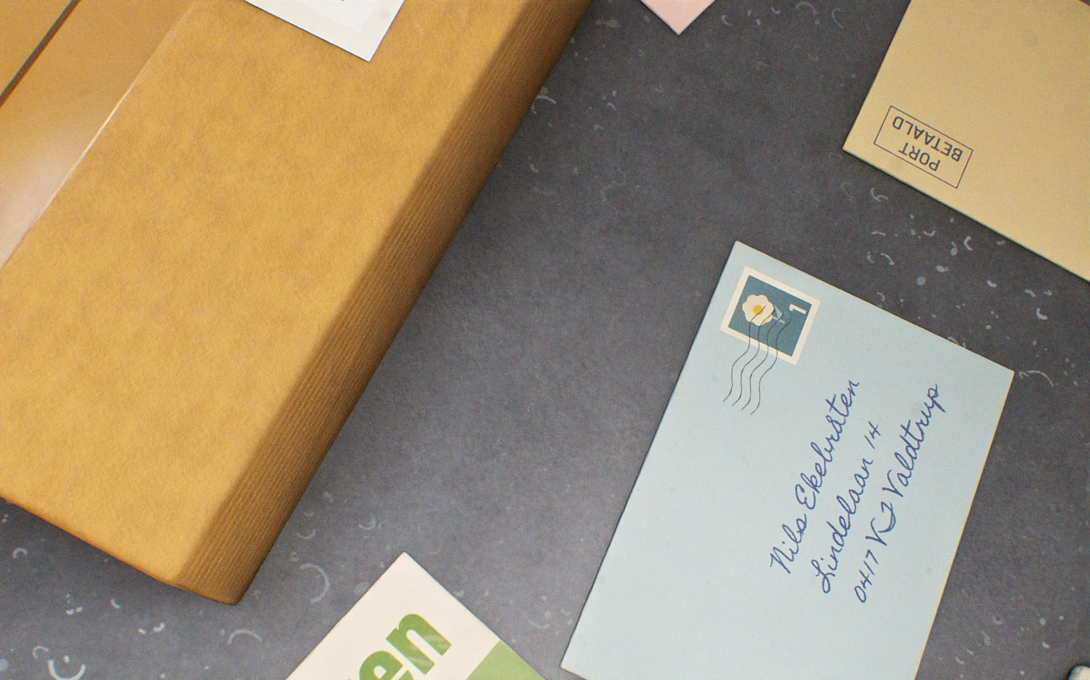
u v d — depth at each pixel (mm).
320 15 304
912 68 457
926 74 458
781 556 404
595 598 390
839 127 448
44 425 271
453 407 399
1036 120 461
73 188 284
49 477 268
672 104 439
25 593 363
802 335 424
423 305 405
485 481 395
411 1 310
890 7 464
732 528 403
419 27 309
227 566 321
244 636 371
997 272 445
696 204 431
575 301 415
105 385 275
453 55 309
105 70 292
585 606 389
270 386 281
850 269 435
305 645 374
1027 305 444
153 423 275
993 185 451
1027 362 439
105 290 280
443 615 381
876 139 447
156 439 274
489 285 411
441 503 391
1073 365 442
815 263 433
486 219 416
